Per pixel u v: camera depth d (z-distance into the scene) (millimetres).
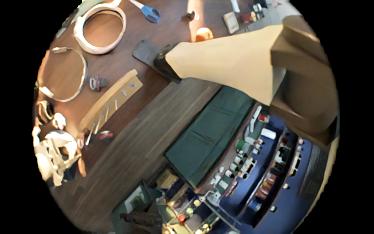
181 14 295
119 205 1310
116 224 1009
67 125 191
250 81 80
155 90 346
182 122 1708
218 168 1038
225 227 916
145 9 216
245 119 1210
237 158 1284
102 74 227
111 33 198
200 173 1105
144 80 311
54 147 89
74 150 198
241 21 529
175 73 232
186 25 326
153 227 112
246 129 1184
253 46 54
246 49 60
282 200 776
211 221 929
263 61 54
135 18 218
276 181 985
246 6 521
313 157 783
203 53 108
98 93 236
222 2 377
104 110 251
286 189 833
